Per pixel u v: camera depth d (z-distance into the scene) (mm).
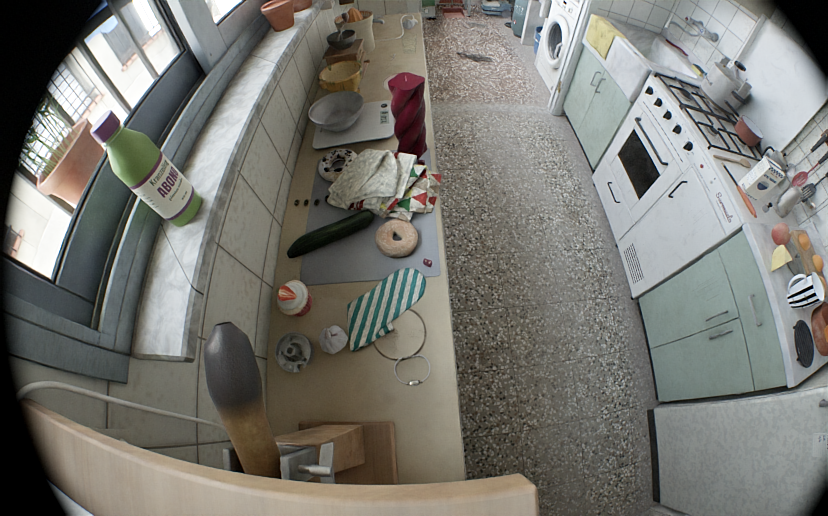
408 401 502
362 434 448
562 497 1138
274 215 599
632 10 1147
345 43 729
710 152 807
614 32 1110
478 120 1985
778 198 685
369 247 606
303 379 511
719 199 798
